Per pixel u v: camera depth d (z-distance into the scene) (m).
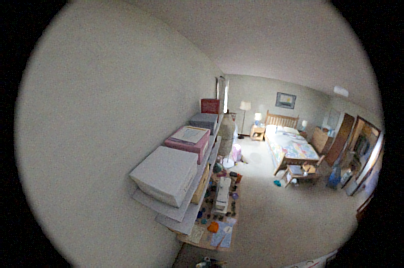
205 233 0.787
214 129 0.803
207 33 0.509
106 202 0.216
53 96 0.072
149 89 0.392
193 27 0.426
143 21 0.234
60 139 0.103
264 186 1.975
